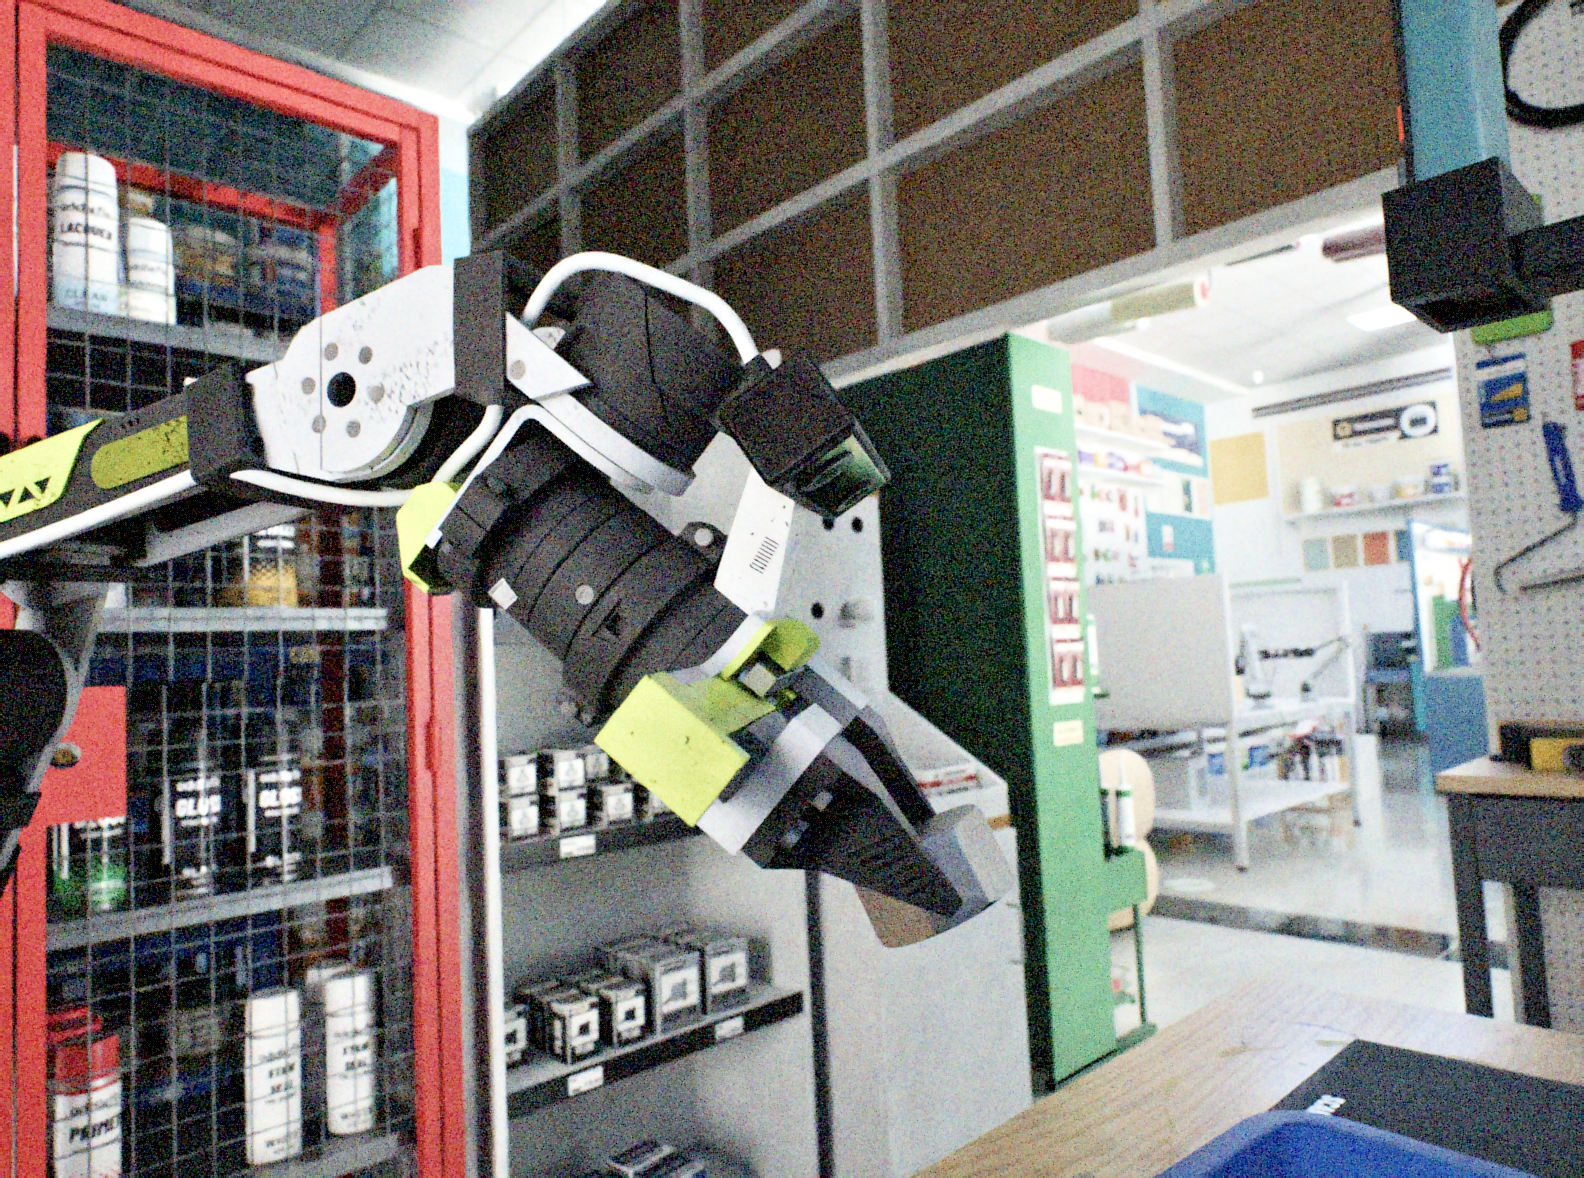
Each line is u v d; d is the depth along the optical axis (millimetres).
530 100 5011
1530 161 1992
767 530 325
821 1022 2022
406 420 329
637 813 1774
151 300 1373
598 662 316
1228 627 5109
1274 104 2437
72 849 1215
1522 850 1628
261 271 4865
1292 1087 579
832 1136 1997
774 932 1978
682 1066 2134
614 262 317
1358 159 2302
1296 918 4133
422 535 338
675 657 314
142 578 3140
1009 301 2873
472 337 319
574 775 1660
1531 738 1731
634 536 327
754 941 2020
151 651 1227
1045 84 2794
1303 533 12300
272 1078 1332
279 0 4709
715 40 3978
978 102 2956
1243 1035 660
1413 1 457
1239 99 2497
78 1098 1189
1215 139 2539
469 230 5302
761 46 3648
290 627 1357
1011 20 2981
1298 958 3610
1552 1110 508
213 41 1308
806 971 1928
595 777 1762
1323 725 8880
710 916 2121
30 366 1151
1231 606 6785
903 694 2924
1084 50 2708
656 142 4230
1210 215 2547
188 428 350
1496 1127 493
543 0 4800
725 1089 2081
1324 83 2356
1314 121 2371
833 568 2415
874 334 3359
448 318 324
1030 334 9921
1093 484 10942
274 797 1357
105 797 1168
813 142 3576
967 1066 2065
